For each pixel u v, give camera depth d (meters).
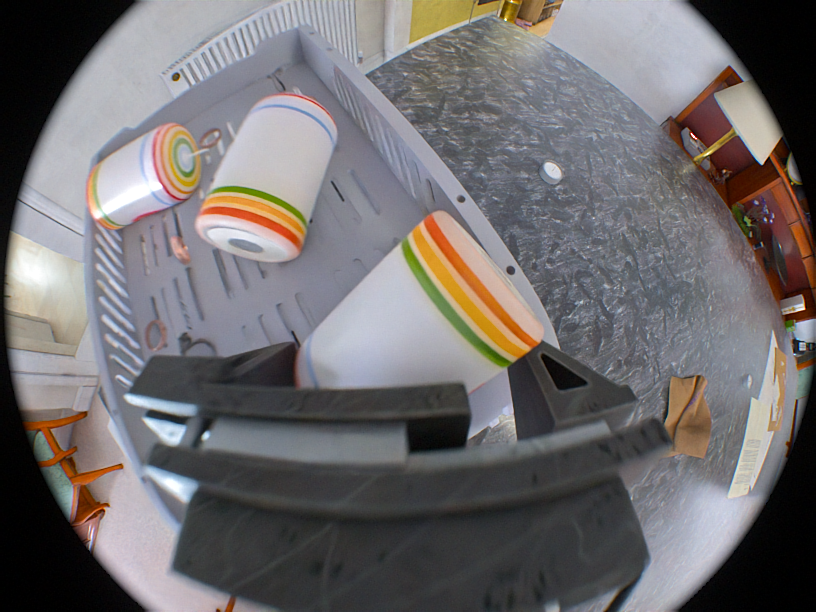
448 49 0.451
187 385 0.052
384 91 0.406
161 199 0.121
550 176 0.378
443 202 0.126
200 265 0.142
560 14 0.679
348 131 0.166
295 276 0.145
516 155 0.396
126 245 0.139
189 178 0.134
